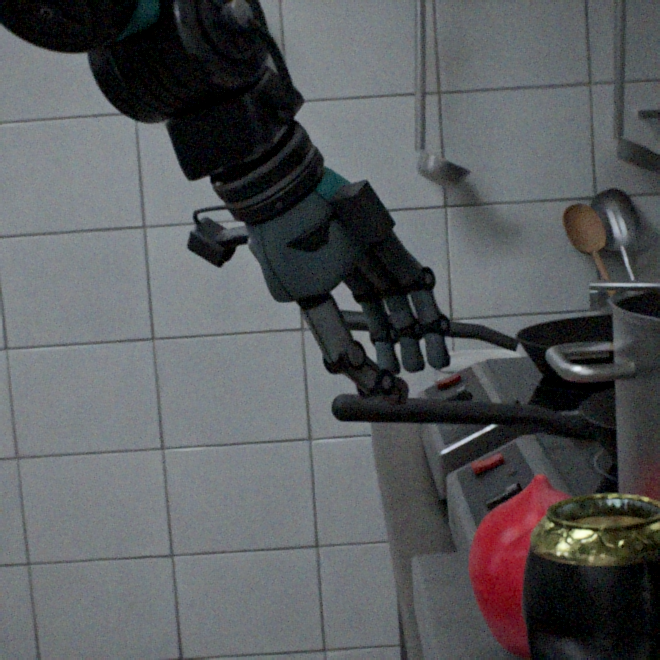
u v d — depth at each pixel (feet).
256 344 6.834
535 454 4.542
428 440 5.628
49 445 6.896
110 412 6.876
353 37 6.629
